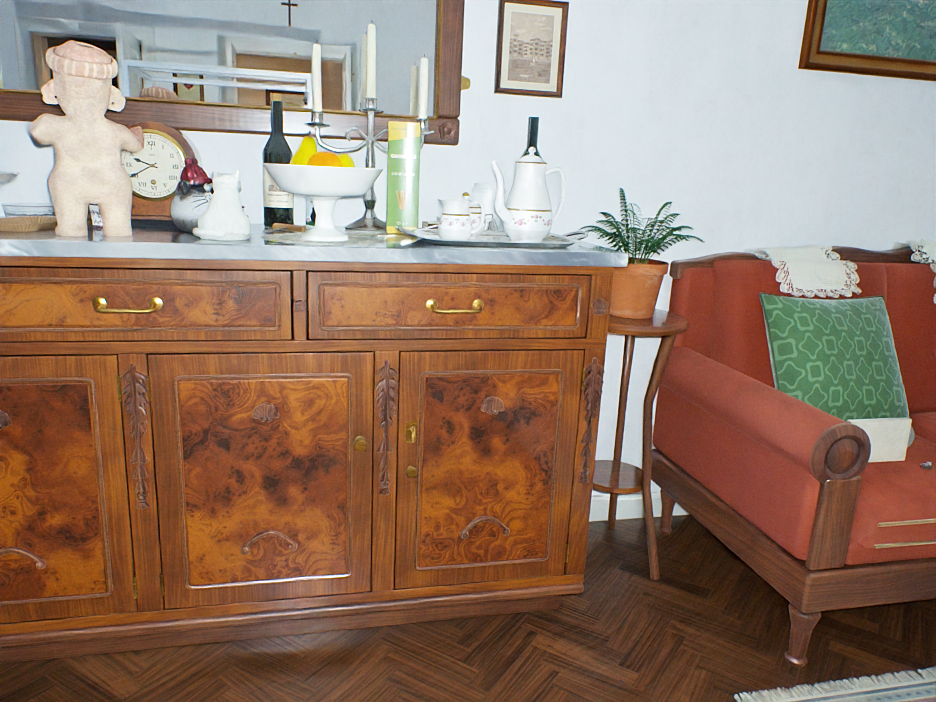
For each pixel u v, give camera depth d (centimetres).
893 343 196.1
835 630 180.9
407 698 150.6
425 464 160.2
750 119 210.4
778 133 213.5
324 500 157.0
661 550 216.1
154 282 137.7
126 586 152.3
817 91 212.9
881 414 188.5
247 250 137.5
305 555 159.3
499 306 154.6
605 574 201.5
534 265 154.4
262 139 182.0
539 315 157.2
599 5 192.3
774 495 165.6
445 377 156.0
